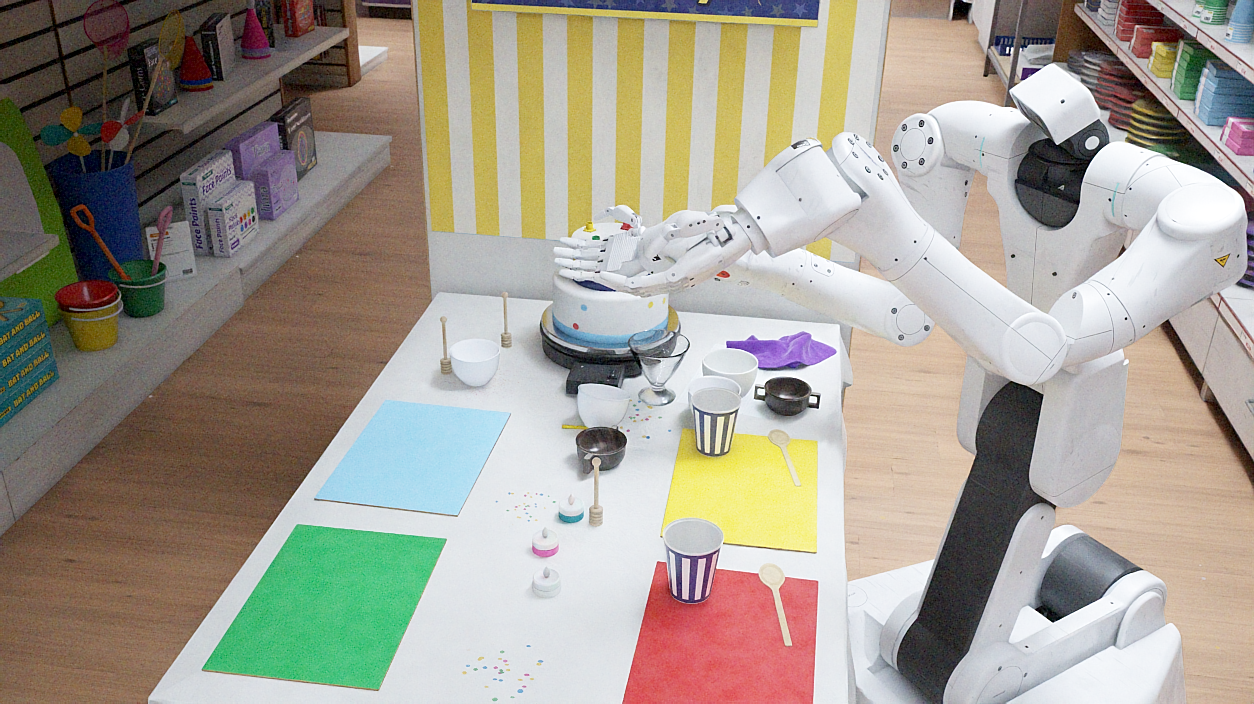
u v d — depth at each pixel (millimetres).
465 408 1960
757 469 1811
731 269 1725
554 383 2052
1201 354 3578
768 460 1834
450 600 1527
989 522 1838
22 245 3053
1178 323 3807
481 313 2298
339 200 4878
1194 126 3992
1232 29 3821
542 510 1711
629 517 1699
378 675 1396
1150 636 2050
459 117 2239
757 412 1974
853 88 2103
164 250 3812
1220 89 3913
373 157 5231
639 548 1634
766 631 1478
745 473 1800
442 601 1525
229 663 1409
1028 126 1619
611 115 2193
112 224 3703
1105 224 1537
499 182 2288
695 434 1843
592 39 2133
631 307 2031
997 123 1646
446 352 2058
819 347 2186
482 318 2278
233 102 4167
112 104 4023
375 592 1532
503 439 1884
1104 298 1390
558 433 1903
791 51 2090
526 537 1652
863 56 2075
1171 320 3877
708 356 2022
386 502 1714
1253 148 3664
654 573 1578
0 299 3153
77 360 3363
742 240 1276
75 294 3442
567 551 1625
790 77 2111
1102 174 1506
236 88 4237
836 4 2041
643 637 1464
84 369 3316
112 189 3657
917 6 8646
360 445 1851
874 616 2084
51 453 3040
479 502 1726
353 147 5246
